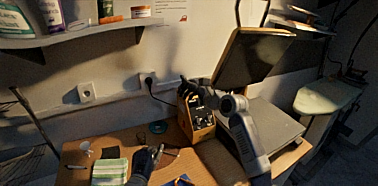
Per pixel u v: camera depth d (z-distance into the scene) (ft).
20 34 1.330
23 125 2.104
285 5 3.483
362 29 4.532
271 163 2.371
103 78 2.522
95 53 2.285
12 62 1.724
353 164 4.775
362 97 4.875
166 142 2.817
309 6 3.919
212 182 2.142
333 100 3.421
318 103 3.299
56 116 2.347
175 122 3.296
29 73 1.858
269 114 2.833
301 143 2.539
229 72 2.453
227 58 2.167
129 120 3.093
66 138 2.604
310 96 3.588
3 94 1.832
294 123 2.585
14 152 1.874
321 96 3.597
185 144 2.786
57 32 1.499
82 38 2.080
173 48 2.841
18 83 1.845
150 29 2.515
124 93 2.722
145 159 1.663
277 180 2.751
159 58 2.814
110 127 2.970
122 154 2.525
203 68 3.303
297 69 4.924
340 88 4.086
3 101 1.866
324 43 5.262
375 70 4.474
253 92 4.344
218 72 2.437
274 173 2.196
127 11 2.220
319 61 5.598
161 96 3.173
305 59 4.937
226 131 2.573
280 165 2.315
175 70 3.055
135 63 2.665
